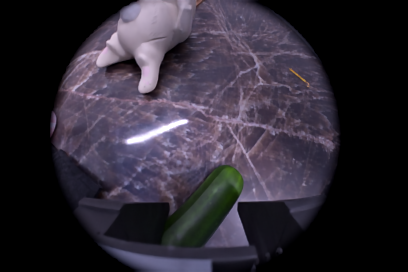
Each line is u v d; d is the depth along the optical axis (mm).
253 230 86
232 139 183
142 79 172
